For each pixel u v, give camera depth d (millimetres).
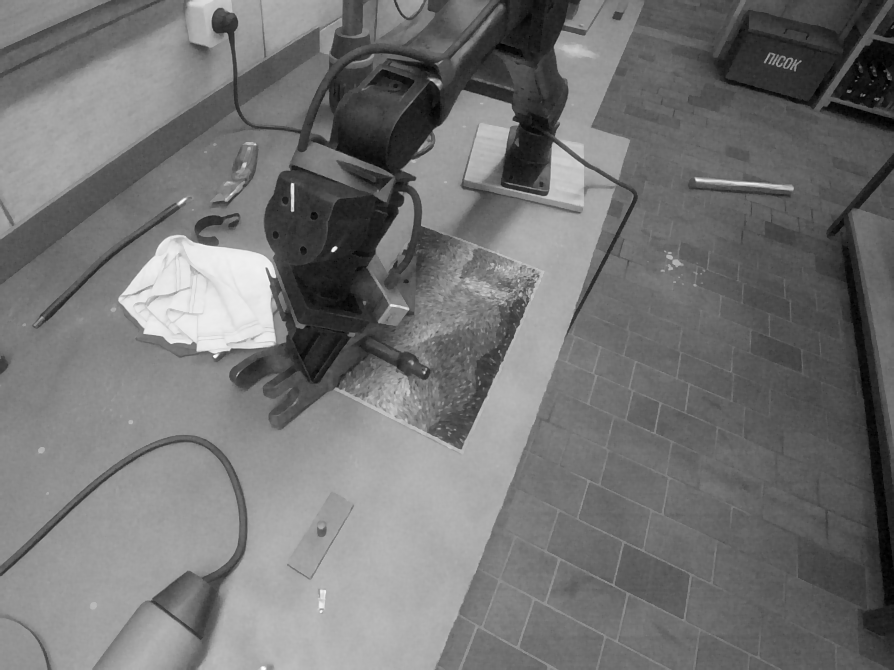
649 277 1951
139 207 809
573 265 731
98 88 730
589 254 746
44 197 724
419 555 477
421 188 843
